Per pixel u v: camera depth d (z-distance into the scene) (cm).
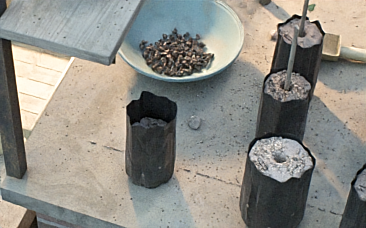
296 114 166.2
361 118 182.6
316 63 176.6
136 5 147.2
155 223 168.4
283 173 153.7
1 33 146.0
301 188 155.5
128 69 194.2
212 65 190.7
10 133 167.1
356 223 153.7
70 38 142.8
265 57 194.8
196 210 169.8
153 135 162.2
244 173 159.8
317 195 170.9
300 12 203.4
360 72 190.8
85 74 193.9
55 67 258.2
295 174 153.5
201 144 180.0
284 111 165.3
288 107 164.7
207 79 191.4
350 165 175.1
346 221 156.4
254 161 155.7
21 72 257.5
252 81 190.4
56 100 189.6
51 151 180.5
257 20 202.3
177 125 183.5
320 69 191.8
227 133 181.6
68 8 147.4
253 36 199.1
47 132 183.9
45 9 147.5
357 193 150.7
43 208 174.6
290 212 158.9
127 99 188.6
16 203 177.2
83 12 146.6
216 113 185.1
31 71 257.6
